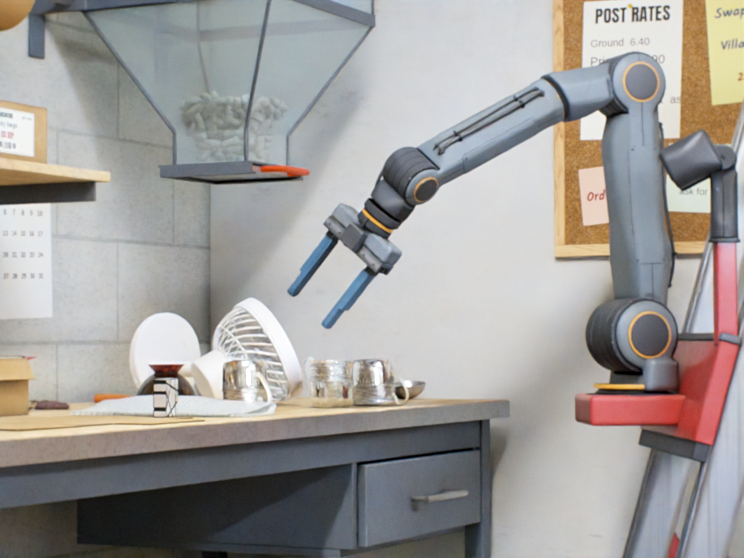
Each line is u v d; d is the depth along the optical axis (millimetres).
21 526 3468
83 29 3672
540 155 3740
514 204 3762
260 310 3372
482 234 3791
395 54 3891
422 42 3864
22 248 3484
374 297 3896
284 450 2970
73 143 3636
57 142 3589
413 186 3018
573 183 3696
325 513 3199
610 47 3669
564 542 3693
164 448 2595
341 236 3055
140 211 3838
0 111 3016
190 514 3319
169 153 3939
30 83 3518
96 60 3710
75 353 3628
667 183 3609
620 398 3096
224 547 3286
